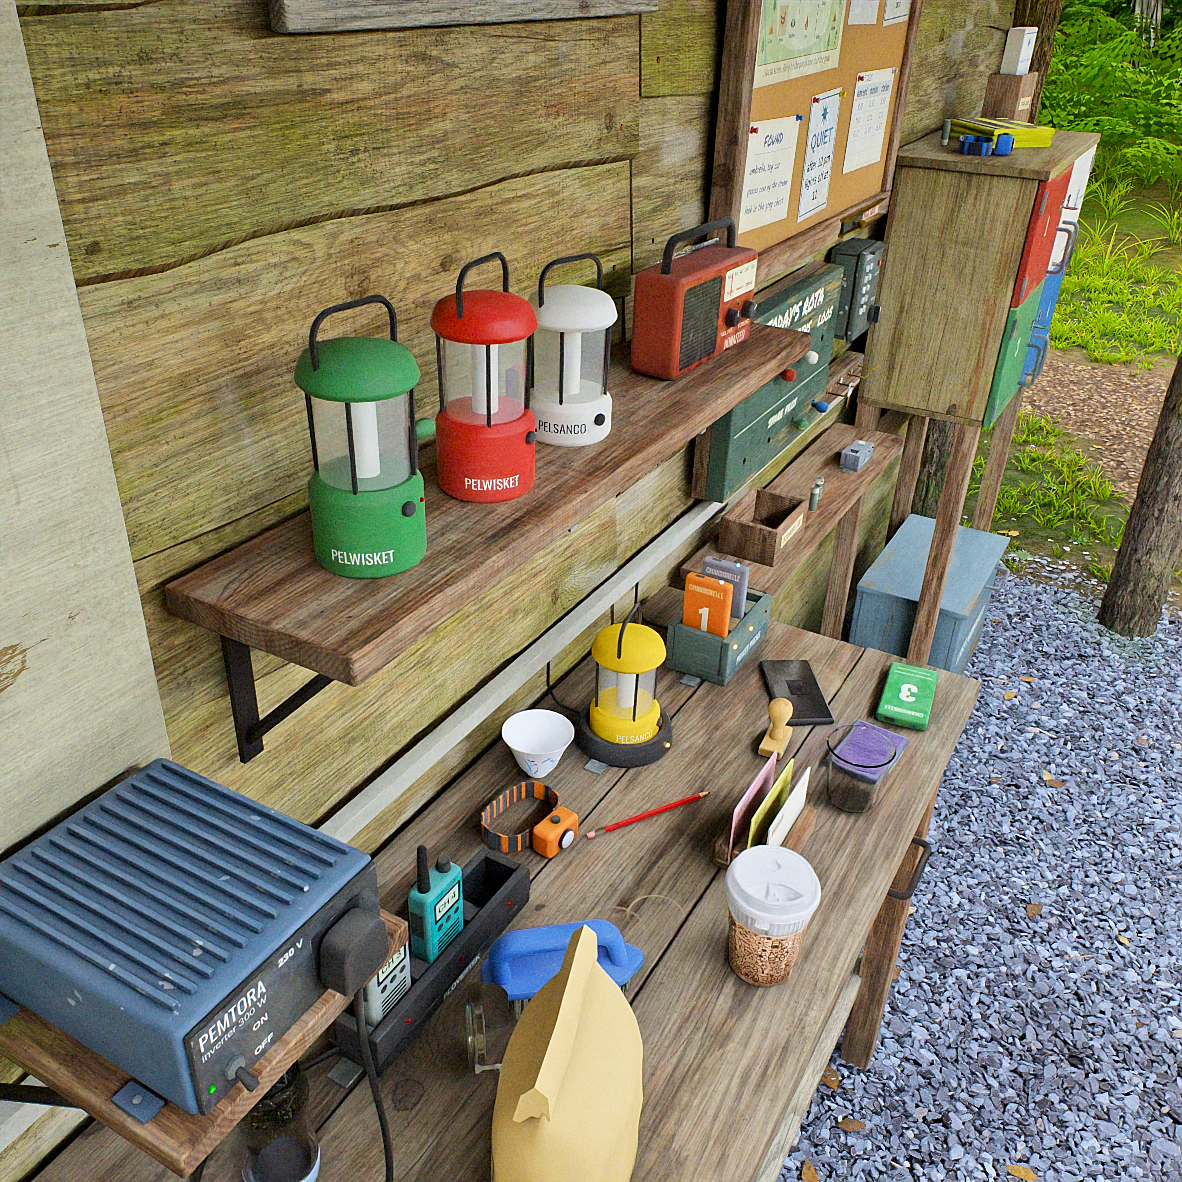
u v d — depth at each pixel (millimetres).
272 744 1078
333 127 919
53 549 741
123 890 728
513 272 1214
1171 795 2684
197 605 856
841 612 2750
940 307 2312
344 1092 1004
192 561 922
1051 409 4965
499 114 1110
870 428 2501
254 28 830
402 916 1185
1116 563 3294
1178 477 3054
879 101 2023
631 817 1321
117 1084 693
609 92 1282
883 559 2872
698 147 1532
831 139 1857
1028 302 2339
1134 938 2278
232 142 834
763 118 1586
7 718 747
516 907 1182
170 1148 658
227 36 811
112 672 814
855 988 1873
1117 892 2390
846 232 2013
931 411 2416
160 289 822
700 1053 1050
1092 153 2543
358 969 726
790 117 1672
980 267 2240
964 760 2761
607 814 1335
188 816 790
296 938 701
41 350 693
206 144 814
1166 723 2927
